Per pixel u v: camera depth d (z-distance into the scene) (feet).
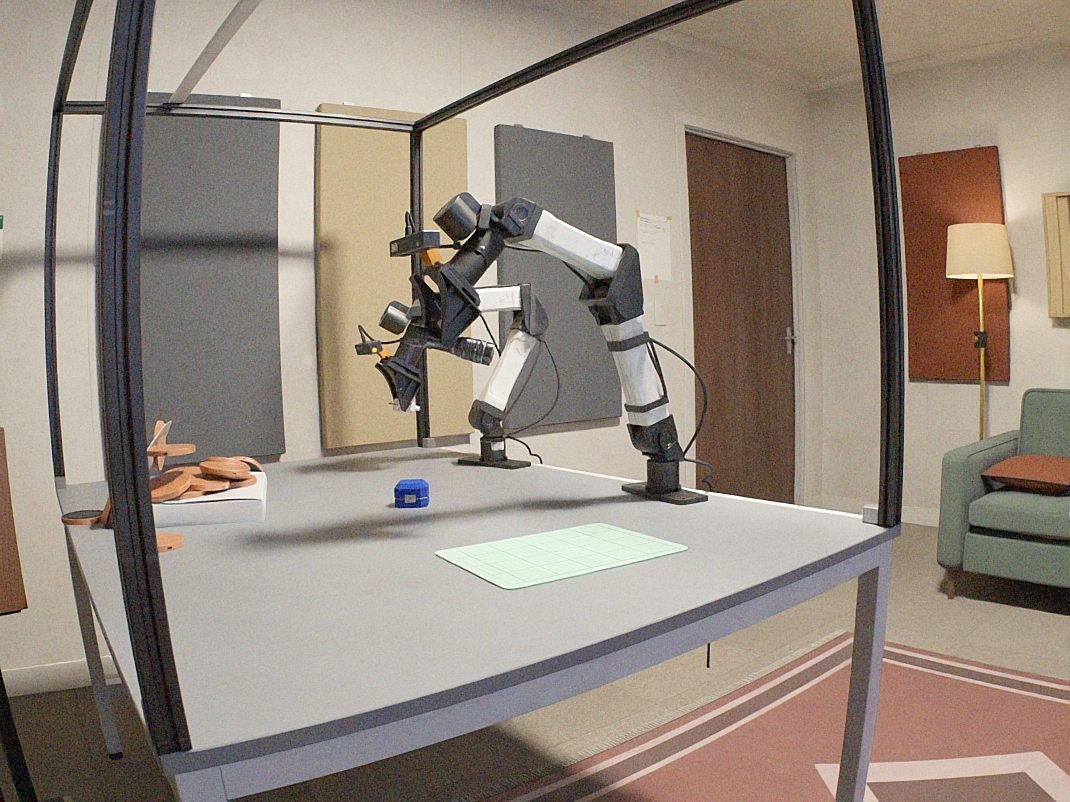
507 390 6.398
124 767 5.568
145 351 7.388
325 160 8.503
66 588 7.009
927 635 8.200
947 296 12.430
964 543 9.006
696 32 11.880
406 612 2.904
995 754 5.368
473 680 2.286
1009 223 11.478
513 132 10.054
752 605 3.155
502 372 6.377
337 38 8.609
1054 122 10.530
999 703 6.237
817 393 14.749
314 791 5.573
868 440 14.106
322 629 2.702
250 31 7.934
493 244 4.225
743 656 8.203
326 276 8.611
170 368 7.566
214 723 1.914
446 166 9.476
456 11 9.581
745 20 11.258
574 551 3.709
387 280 9.082
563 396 10.748
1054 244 10.589
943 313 12.524
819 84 14.101
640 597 3.023
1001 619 8.332
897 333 3.768
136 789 5.253
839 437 14.621
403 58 9.172
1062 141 10.476
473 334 10.024
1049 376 11.160
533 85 10.401
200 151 7.595
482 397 6.393
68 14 6.586
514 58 10.185
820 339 14.752
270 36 8.091
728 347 13.333
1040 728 5.610
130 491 1.684
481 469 6.243
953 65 11.842
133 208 1.635
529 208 4.303
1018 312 11.526
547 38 10.505
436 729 2.245
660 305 11.983
